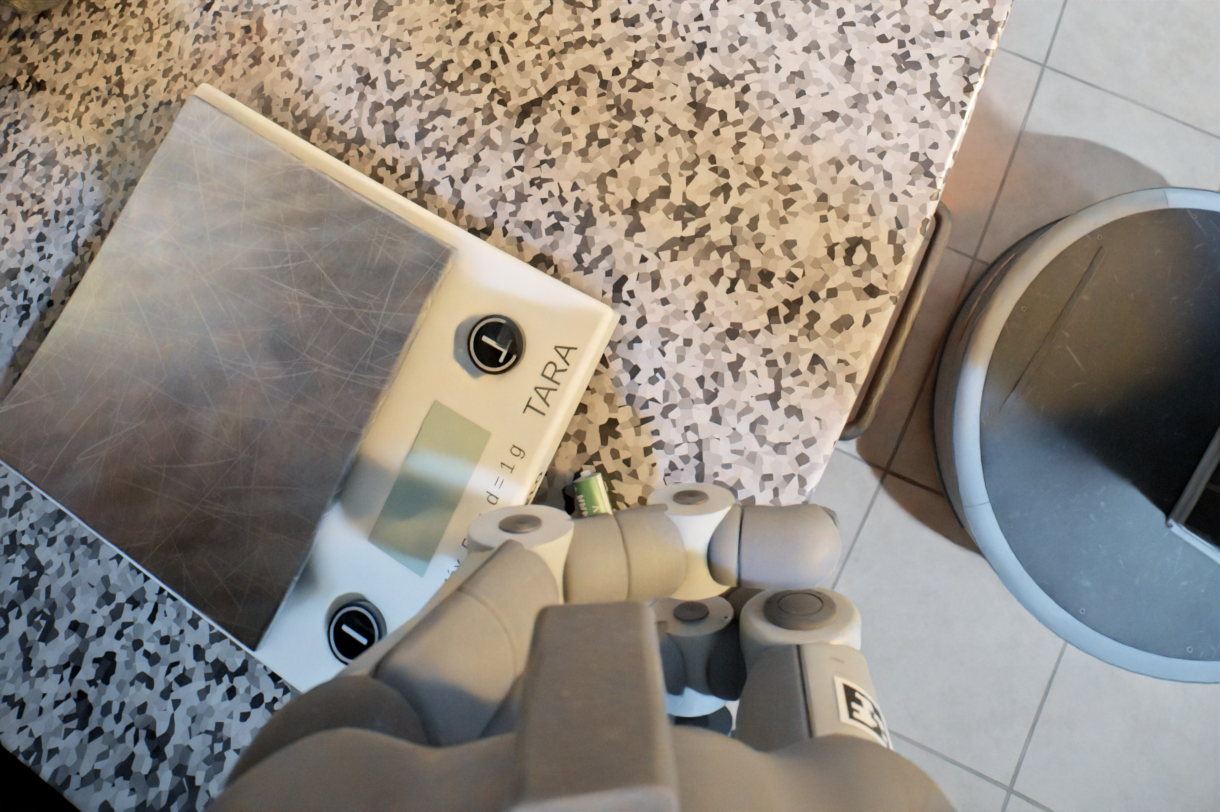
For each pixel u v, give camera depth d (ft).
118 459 0.759
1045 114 3.878
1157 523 2.477
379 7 1.026
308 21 1.032
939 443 3.037
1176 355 2.660
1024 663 3.061
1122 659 2.351
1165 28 3.964
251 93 1.004
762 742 0.382
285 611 0.712
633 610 0.255
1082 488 2.548
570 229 0.902
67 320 0.818
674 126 0.931
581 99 0.954
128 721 0.757
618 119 0.941
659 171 0.915
